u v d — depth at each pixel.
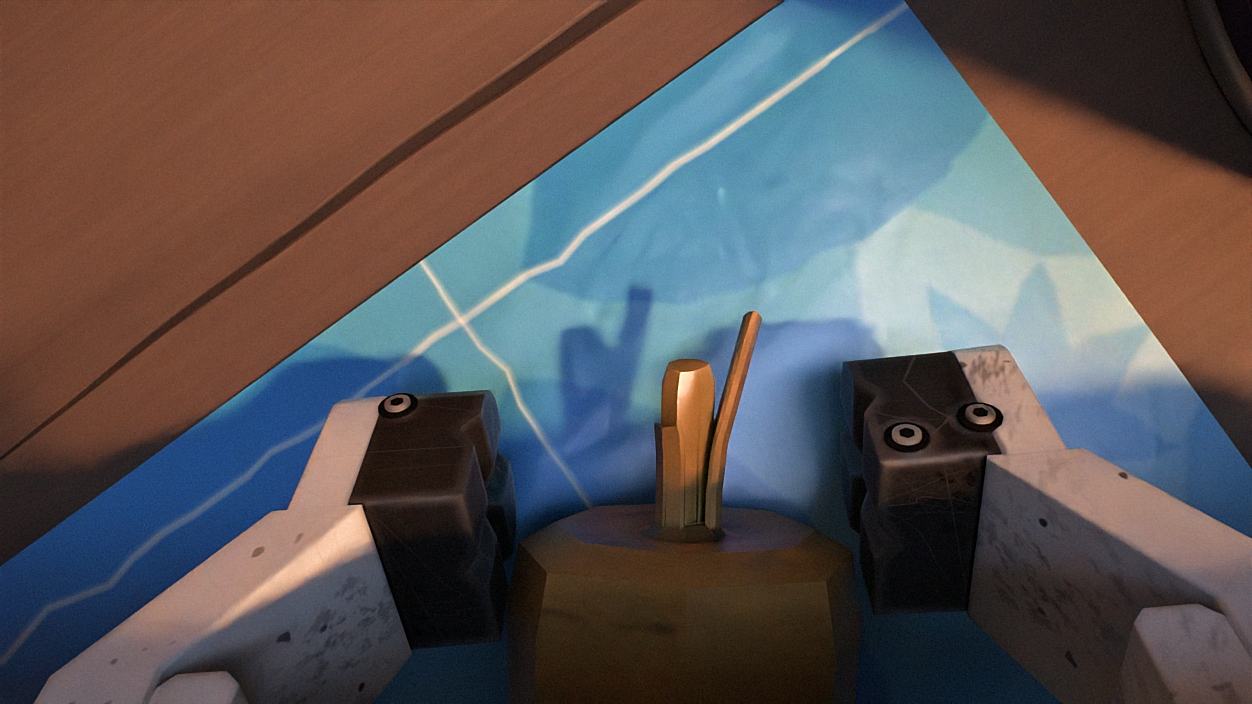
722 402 0.092
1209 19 0.104
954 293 0.107
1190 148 0.107
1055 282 0.107
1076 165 0.108
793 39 0.110
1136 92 0.108
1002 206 0.107
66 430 0.114
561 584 0.080
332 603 0.077
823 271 0.108
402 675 0.110
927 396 0.083
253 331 0.113
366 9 0.114
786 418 0.108
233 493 0.112
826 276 0.108
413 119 0.113
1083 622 0.072
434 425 0.087
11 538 0.114
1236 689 0.055
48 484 0.114
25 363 0.115
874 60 0.109
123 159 0.115
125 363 0.114
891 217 0.108
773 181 0.109
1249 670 0.056
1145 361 0.106
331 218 0.113
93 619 0.112
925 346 0.107
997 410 0.080
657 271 0.110
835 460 0.107
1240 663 0.056
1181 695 0.055
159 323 0.114
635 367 0.109
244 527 0.112
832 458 0.107
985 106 0.109
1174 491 0.105
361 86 0.114
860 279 0.108
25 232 0.116
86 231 0.115
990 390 0.083
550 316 0.110
